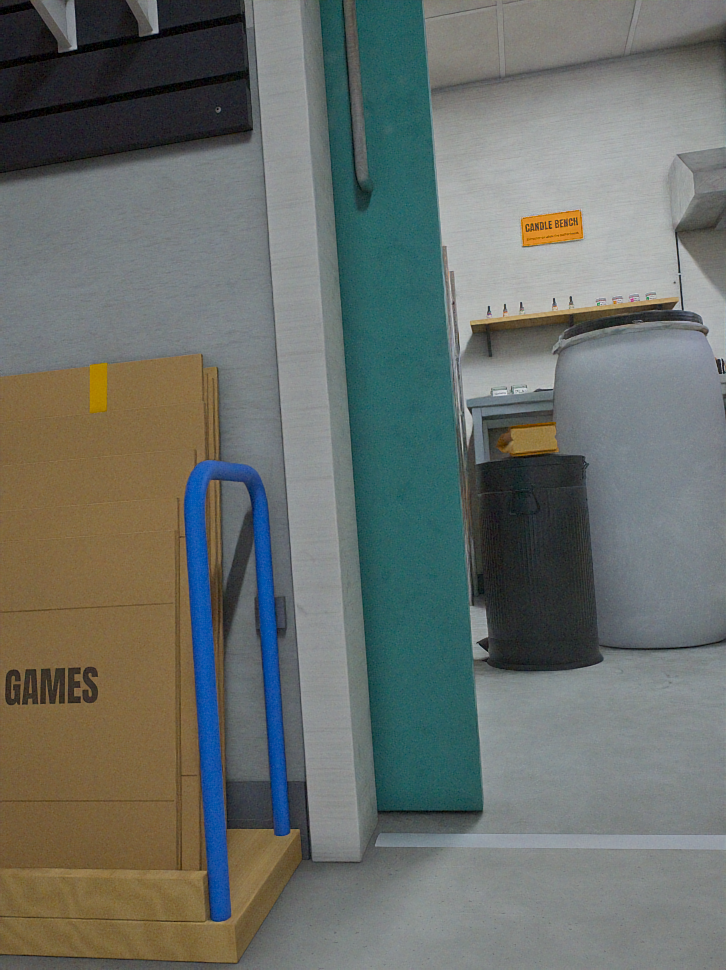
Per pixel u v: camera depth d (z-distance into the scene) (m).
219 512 1.056
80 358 1.134
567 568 2.142
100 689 0.973
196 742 0.957
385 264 1.197
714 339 3.927
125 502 1.013
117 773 0.952
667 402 2.281
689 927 0.824
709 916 0.842
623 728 1.547
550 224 4.080
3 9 1.149
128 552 0.993
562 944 0.809
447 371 1.177
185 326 1.104
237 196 1.093
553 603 2.131
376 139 1.203
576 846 1.034
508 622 2.176
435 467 1.178
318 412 1.052
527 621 2.144
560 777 1.298
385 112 1.201
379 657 1.190
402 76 1.197
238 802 1.071
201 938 0.823
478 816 1.159
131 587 0.985
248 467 0.998
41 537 1.029
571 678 2.012
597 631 2.230
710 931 0.813
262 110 1.073
